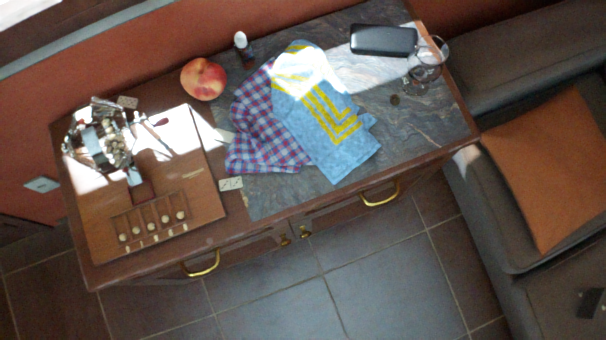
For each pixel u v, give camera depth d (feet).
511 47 3.920
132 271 2.946
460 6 4.219
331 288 5.416
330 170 3.042
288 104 3.122
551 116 4.012
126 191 3.030
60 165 3.146
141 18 2.701
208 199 3.001
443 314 5.289
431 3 3.959
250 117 3.171
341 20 3.353
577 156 3.842
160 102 3.240
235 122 3.088
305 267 5.488
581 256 4.064
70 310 5.409
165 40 3.027
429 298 5.345
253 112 3.102
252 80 3.187
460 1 4.115
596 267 3.998
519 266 4.101
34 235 5.664
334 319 5.323
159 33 2.925
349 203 3.826
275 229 3.600
